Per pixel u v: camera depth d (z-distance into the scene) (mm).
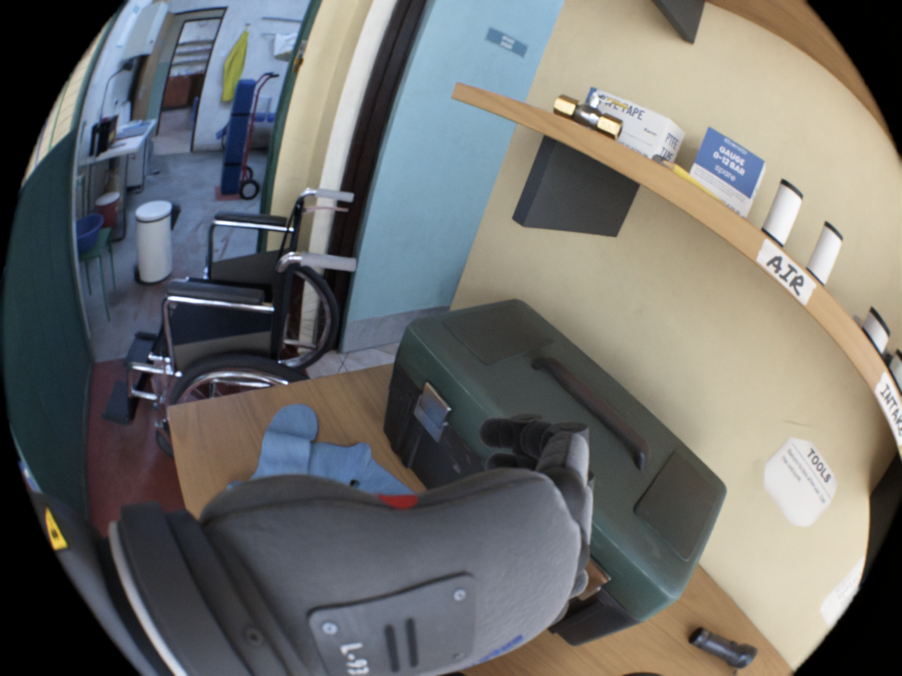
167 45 3052
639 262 526
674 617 373
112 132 1431
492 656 86
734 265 414
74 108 473
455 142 1576
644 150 402
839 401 295
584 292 607
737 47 314
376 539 71
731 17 295
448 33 1194
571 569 97
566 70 551
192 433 389
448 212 1812
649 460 352
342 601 62
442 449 416
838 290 291
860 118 170
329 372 1809
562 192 409
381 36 1126
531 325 497
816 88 230
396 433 473
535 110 321
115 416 918
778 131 315
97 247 1194
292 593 58
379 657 63
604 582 275
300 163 1440
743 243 207
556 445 131
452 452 403
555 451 125
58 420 620
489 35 1292
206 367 874
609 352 585
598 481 319
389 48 1155
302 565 61
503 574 82
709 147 341
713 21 324
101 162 1887
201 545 51
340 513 71
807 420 338
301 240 1617
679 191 238
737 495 423
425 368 411
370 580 66
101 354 1226
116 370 1226
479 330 447
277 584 57
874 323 162
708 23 333
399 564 71
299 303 1719
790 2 116
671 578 245
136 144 1615
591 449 350
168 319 813
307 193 1199
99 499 758
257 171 3656
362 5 1061
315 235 1525
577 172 402
